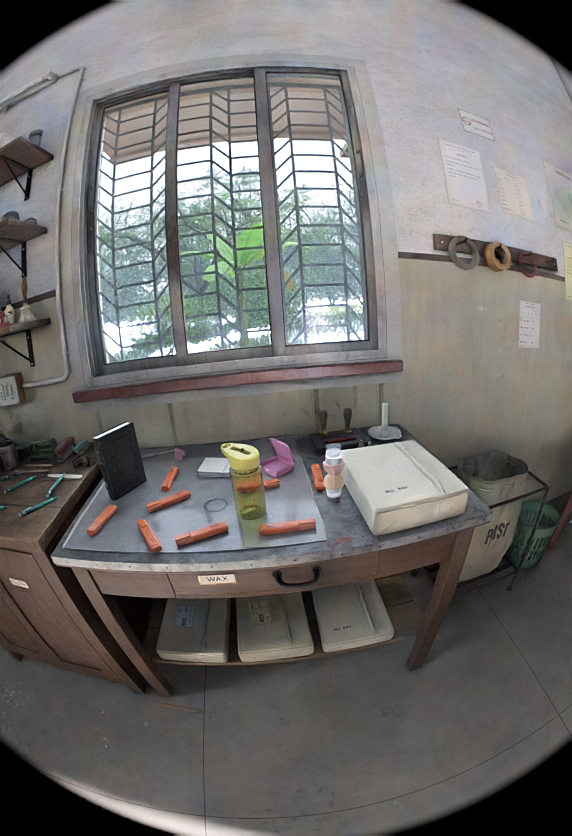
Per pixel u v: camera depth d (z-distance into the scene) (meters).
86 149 0.817
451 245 0.978
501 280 1.090
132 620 0.995
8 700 0.541
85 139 0.775
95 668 0.769
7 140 0.557
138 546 0.638
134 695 0.810
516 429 1.295
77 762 0.417
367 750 0.603
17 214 0.702
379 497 0.664
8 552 0.593
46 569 0.613
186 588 0.663
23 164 0.695
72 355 1.021
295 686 0.911
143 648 0.782
